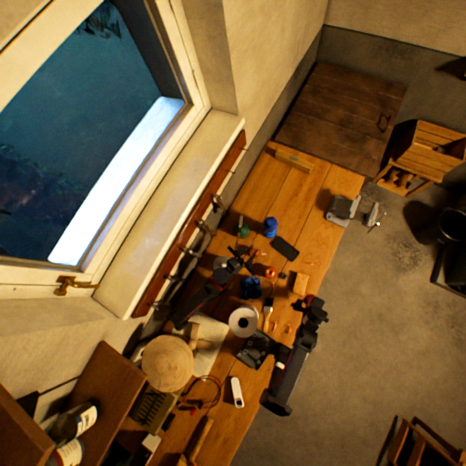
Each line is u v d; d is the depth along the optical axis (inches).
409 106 58.23
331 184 48.09
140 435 39.55
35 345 16.92
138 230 29.75
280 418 65.22
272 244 46.05
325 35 52.86
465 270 60.18
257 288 43.18
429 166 63.26
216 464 36.51
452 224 65.65
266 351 40.79
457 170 67.69
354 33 49.24
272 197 49.22
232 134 31.87
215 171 34.58
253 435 64.88
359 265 74.61
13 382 16.25
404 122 63.35
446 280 65.77
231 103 31.04
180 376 29.01
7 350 14.70
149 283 31.18
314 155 52.02
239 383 39.95
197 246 42.85
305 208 47.46
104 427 22.73
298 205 47.87
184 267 41.51
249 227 48.10
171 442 38.52
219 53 23.85
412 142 57.45
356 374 65.56
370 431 60.56
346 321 70.39
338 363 67.26
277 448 62.91
